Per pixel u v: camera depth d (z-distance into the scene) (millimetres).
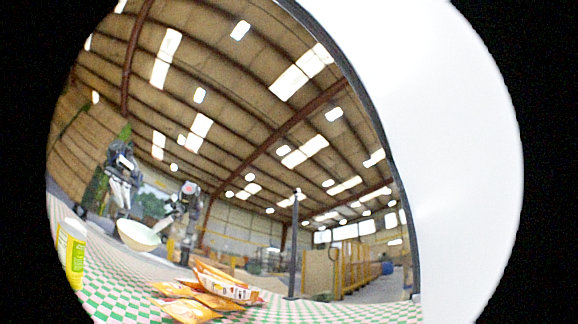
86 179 2173
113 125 3728
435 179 93
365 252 4079
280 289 1663
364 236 14800
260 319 277
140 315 83
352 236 15981
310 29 209
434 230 120
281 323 262
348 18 73
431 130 70
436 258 106
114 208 7170
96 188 2967
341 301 2235
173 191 9783
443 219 83
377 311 256
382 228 13493
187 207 510
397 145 272
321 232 19724
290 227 16767
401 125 159
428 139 82
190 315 141
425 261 188
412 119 103
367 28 63
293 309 388
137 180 566
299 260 16290
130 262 309
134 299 116
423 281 195
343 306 381
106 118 3316
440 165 73
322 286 2767
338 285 2519
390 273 4618
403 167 305
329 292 1922
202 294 258
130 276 202
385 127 343
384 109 225
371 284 3494
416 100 72
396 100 123
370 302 1776
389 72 92
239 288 280
